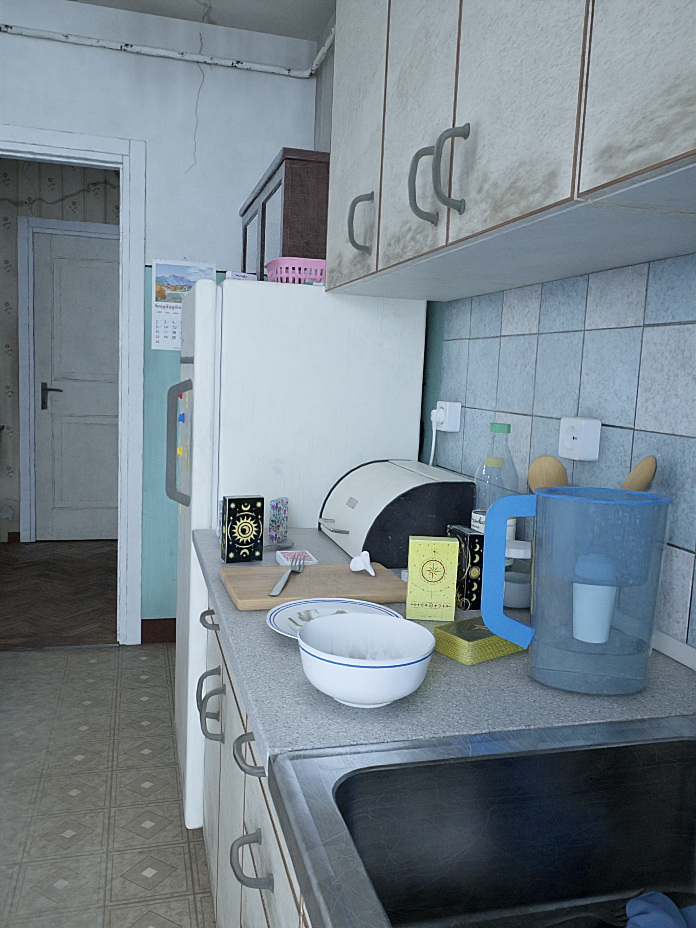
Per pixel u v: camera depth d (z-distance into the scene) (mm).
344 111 1607
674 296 1062
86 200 4957
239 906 1220
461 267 1255
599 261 1134
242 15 3023
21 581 4219
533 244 1014
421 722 828
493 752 770
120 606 3319
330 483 1848
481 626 1057
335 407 1827
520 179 868
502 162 911
